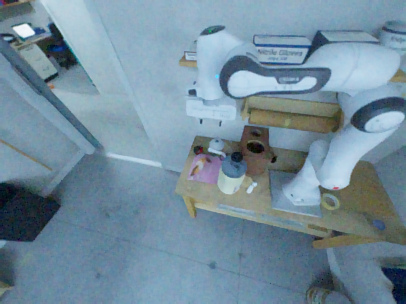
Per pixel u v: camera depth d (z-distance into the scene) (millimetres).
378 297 921
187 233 1512
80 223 1603
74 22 2085
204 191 980
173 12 671
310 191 816
